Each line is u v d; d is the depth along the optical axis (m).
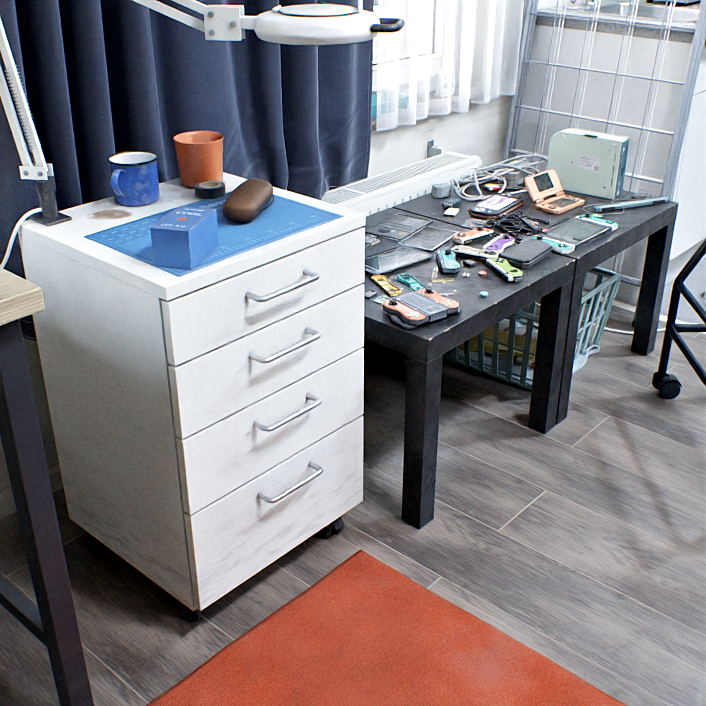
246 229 1.508
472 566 1.814
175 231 1.328
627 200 2.441
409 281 1.945
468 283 1.943
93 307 1.463
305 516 1.735
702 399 2.394
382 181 2.433
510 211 2.356
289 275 1.488
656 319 2.577
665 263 2.495
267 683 1.541
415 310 1.765
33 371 1.907
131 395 1.479
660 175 2.721
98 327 1.475
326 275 1.558
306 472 1.693
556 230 2.196
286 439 1.617
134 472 1.568
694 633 1.648
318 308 1.570
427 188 2.500
